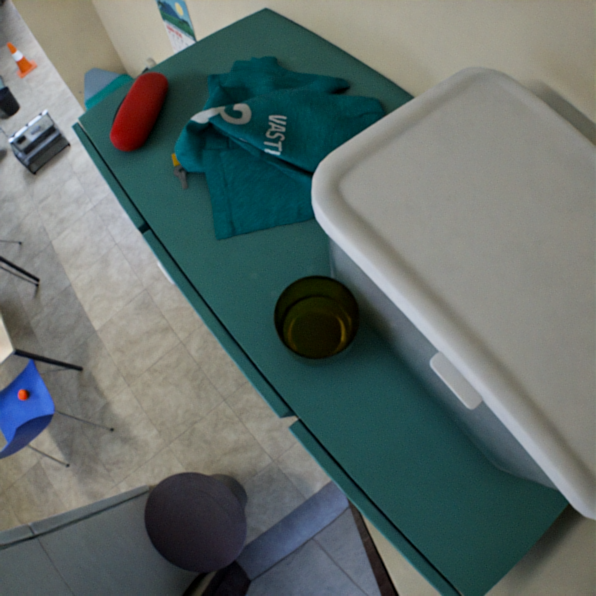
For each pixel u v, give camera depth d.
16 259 2.546
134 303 2.360
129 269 2.443
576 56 0.272
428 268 0.238
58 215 2.648
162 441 2.062
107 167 0.510
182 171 0.488
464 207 0.252
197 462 2.015
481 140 0.272
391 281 0.234
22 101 3.245
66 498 1.945
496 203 0.252
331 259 0.435
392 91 0.522
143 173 0.495
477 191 0.256
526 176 0.259
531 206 0.250
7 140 3.045
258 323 0.415
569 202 0.250
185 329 2.284
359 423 0.374
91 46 1.927
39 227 2.627
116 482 1.982
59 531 1.061
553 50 0.289
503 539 0.318
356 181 0.263
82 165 2.801
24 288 2.454
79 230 2.582
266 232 0.451
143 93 0.500
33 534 0.950
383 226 0.250
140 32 1.383
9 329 2.351
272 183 0.470
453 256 0.240
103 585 1.025
